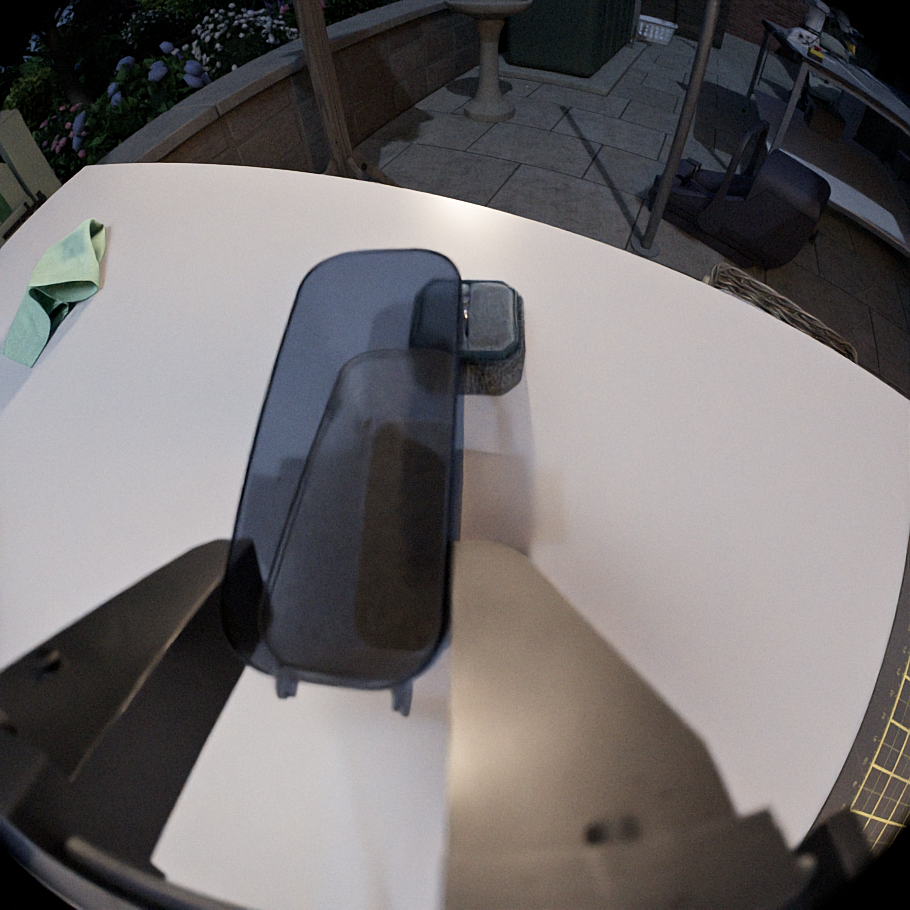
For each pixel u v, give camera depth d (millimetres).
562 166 1829
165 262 290
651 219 1405
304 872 126
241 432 216
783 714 140
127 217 336
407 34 1825
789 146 1656
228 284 268
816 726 134
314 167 1849
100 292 285
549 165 1834
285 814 138
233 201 318
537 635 69
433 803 140
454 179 1799
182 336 251
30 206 851
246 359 237
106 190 381
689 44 3331
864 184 1556
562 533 185
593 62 2194
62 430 227
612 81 2321
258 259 277
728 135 2078
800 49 1033
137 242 310
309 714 157
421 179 1813
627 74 2538
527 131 2011
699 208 1414
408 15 1700
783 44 1121
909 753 109
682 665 156
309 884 123
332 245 276
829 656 147
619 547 180
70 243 290
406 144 1992
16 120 626
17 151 699
